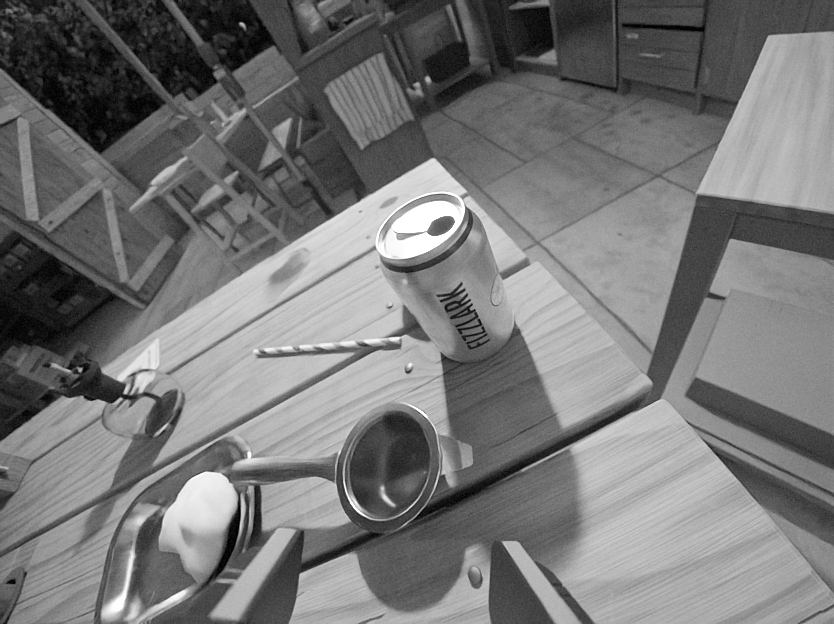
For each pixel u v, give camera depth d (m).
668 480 0.147
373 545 0.185
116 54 4.108
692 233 0.301
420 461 0.204
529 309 0.242
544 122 1.891
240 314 0.426
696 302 0.361
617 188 1.299
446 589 0.157
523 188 1.562
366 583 0.172
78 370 0.272
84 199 2.540
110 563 0.227
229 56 4.841
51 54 3.622
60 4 3.744
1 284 3.418
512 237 1.377
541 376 0.206
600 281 1.066
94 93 3.937
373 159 1.832
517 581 0.068
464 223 0.157
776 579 0.111
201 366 0.388
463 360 0.221
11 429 2.635
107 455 0.358
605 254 1.124
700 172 1.168
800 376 0.497
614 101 1.730
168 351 0.454
